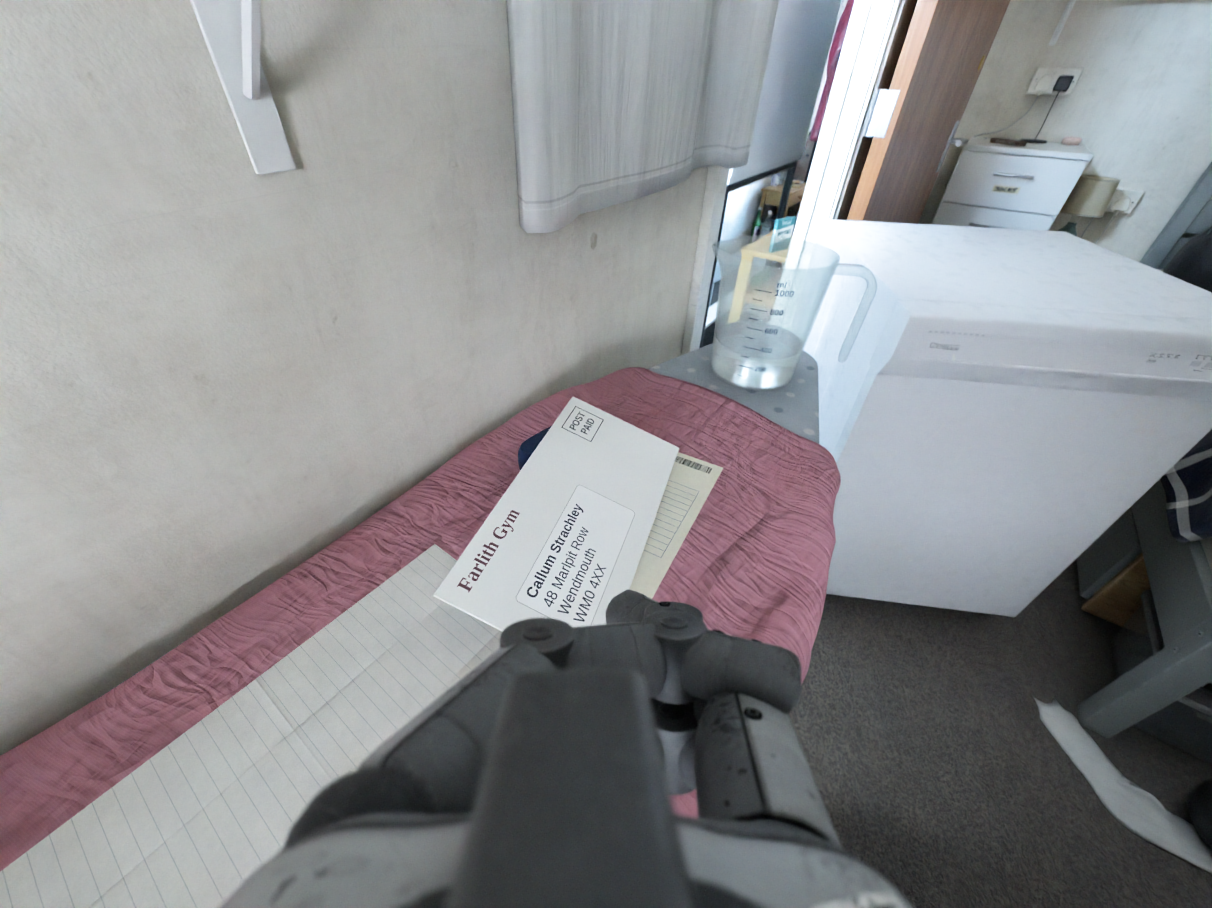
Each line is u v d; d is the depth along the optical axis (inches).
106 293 9.22
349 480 15.41
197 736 10.17
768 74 65.76
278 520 13.94
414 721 3.13
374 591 13.06
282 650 11.71
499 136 15.04
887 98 46.97
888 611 52.16
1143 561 46.68
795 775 3.20
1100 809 38.34
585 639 4.30
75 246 8.66
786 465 17.64
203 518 12.24
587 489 14.50
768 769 3.18
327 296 12.63
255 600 12.67
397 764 2.72
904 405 35.66
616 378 21.82
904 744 41.77
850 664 47.36
